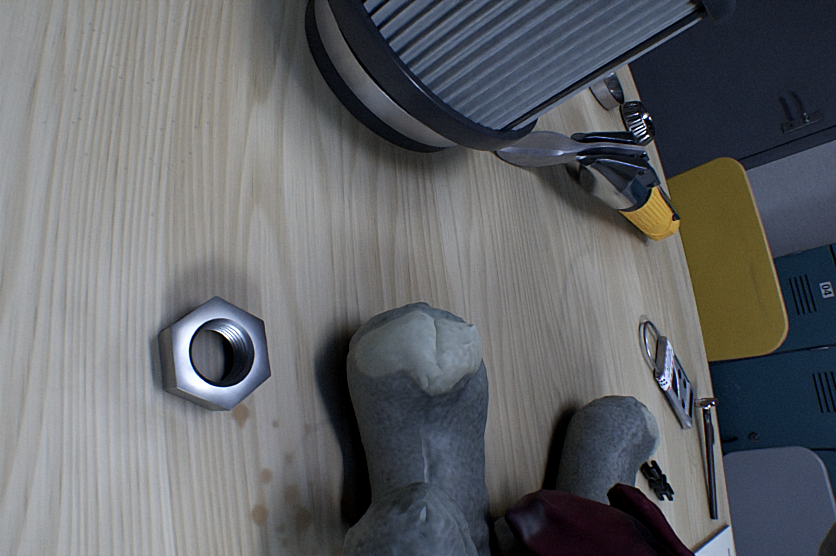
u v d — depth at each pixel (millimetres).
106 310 127
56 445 108
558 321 299
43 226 119
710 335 831
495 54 169
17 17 125
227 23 181
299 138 193
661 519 168
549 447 260
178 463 130
